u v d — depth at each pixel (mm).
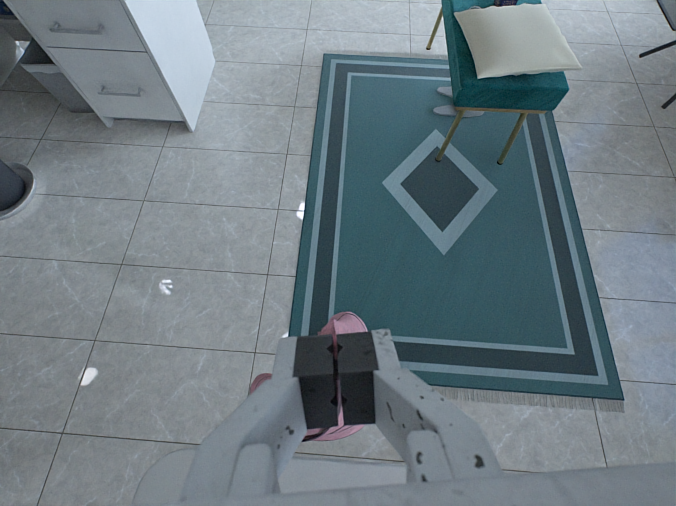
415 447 58
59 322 1285
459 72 1215
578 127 1683
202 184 1540
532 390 1189
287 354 85
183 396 1182
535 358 1233
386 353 82
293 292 1336
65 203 1497
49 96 1757
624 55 1897
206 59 1752
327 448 1120
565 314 1298
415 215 1472
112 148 1621
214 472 57
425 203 1497
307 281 1349
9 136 1649
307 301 1316
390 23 2003
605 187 1540
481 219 1465
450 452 57
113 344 1253
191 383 1200
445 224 1455
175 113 1557
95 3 1131
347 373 78
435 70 1836
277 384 76
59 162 1587
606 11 2055
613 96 1769
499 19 1188
